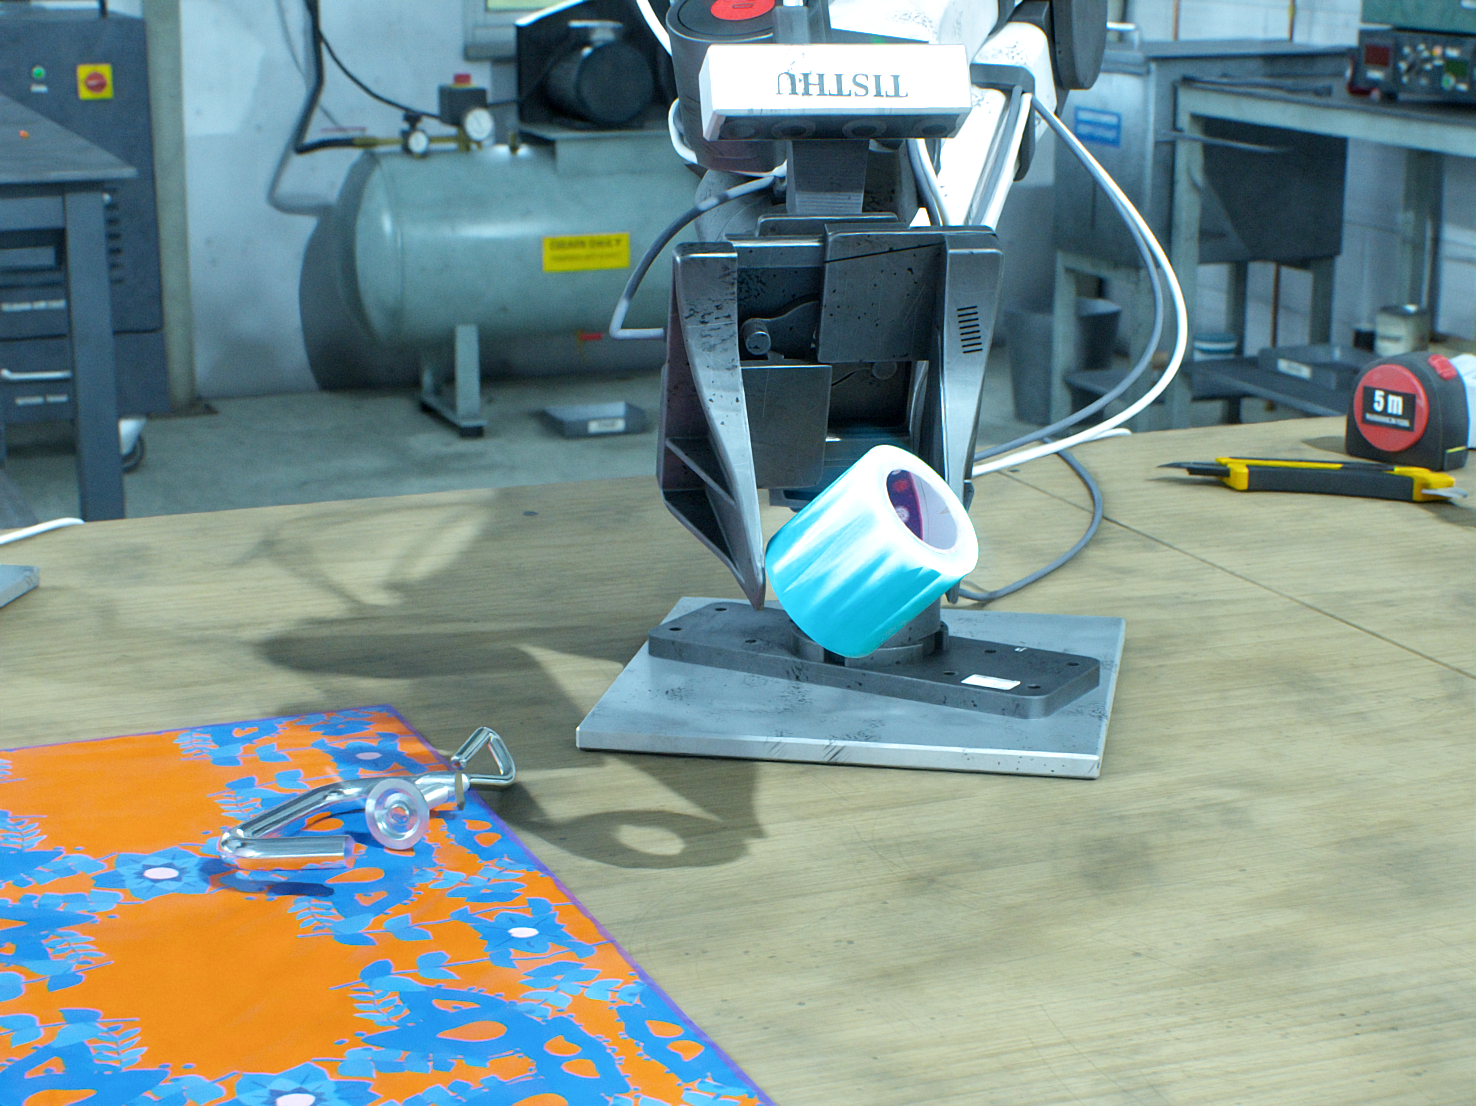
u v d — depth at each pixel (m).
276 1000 0.894
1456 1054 0.856
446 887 0.993
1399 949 0.939
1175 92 5.581
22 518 4.269
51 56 5.429
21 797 1.088
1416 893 0.990
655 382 6.764
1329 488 1.613
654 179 6.128
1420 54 4.864
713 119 0.925
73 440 6.081
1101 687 1.200
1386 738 1.166
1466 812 1.075
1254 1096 0.827
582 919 0.963
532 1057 0.851
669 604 1.377
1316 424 1.820
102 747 1.150
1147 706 1.210
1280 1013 0.887
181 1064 0.846
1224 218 5.702
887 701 1.180
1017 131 1.229
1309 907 0.977
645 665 1.233
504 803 1.085
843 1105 0.821
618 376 6.844
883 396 1.010
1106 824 1.061
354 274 5.995
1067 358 6.052
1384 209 6.025
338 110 6.480
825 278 0.956
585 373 6.884
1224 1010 0.889
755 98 0.921
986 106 1.248
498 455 5.928
